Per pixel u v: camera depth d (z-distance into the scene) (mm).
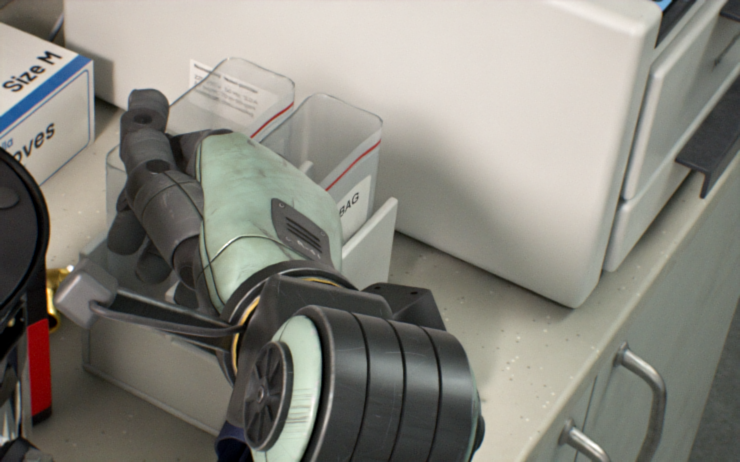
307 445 592
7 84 1106
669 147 1089
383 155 1089
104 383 1006
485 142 1039
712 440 2255
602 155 998
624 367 1273
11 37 1146
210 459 968
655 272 1128
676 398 1573
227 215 734
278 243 722
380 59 1047
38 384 953
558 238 1050
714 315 1576
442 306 1083
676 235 1158
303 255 729
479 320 1076
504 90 1009
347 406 586
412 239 1130
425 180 1082
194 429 984
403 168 1086
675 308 1369
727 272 1540
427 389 600
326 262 743
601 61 962
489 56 1001
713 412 2295
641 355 1317
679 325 1421
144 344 967
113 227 847
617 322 1086
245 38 1096
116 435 975
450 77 1025
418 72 1036
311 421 586
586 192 1019
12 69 1119
